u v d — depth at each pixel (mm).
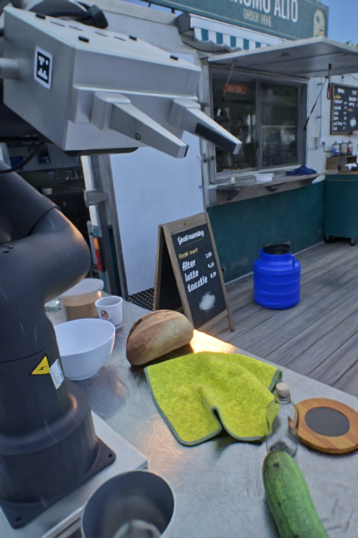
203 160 2998
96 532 306
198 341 756
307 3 3653
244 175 3325
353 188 4222
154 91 230
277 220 3898
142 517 337
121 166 2350
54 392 408
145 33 2431
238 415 529
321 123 4070
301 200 4163
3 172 411
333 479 421
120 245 2459
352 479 419
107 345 632
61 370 422
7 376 375
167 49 2391
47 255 400
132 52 213
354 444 455
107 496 319
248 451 470
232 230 3414
